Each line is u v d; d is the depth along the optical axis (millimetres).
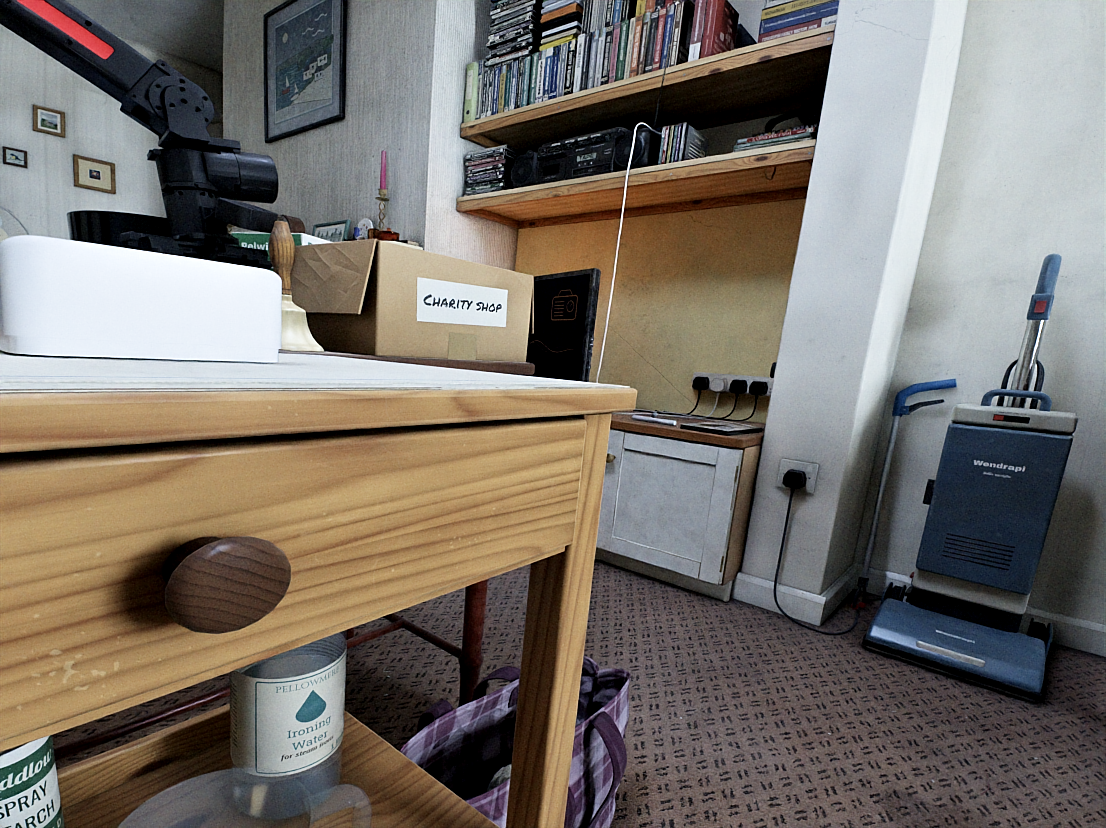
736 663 1245
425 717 728
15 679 150
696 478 1513
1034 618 1467
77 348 259
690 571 1541
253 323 311
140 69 592
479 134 2050
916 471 1608
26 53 3078
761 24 1582
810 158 1388
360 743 530
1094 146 1322
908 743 1016
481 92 2042
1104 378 1356
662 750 954
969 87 1455
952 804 874
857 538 1697
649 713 1050
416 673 1125
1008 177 1427
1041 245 1402
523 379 337
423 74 1988
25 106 3133
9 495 143
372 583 232
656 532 1603
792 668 1241
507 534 291
